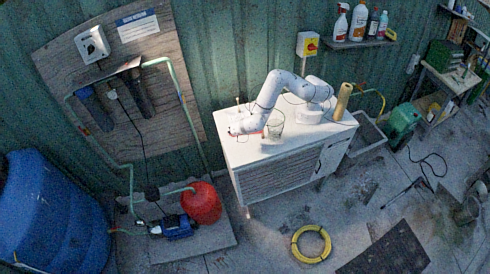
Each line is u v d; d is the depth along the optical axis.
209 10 0.891
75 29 0.655
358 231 1.491
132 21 0.768
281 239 1.527
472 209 1.201
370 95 1.925
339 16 1.121
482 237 1.036
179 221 1.400
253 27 1.036
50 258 0.638
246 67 1.233
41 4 0.484
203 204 1.267
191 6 0.851
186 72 1.083
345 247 1.417
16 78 0.628
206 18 0.924
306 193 1.786
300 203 1.726
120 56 0.865
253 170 1.138
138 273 1.317
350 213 1.612
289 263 1.387
